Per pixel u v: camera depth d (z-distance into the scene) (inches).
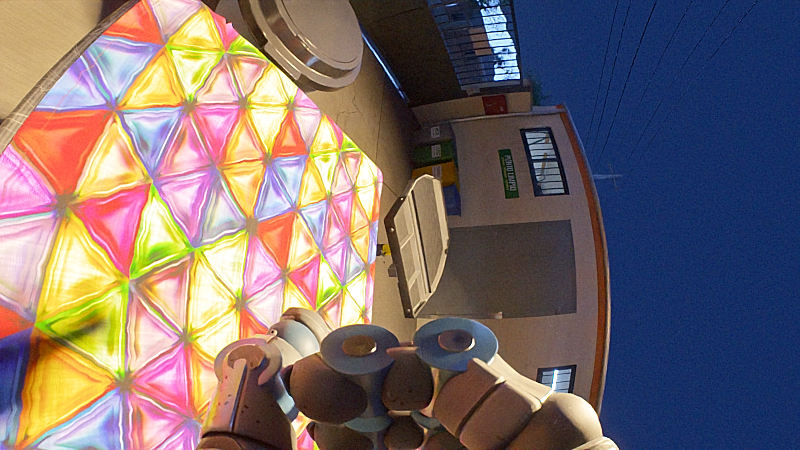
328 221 13.84
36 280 1.98
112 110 3.44
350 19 24.50
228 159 7.99
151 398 3.95
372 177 18.28
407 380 2.10
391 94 114.41
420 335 2.52
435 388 2.11
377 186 18.99
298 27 16.11
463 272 122.21
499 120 135.26
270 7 13.27
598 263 90.48
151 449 3.31
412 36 88.40
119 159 3.92
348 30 24.10
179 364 5.26
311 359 2.24
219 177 7.65
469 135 141.45
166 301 5.37
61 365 2.12
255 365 2.47
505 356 100.82
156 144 5.06
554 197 110.29
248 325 8.41
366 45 91.69
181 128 5.87
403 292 34.52
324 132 13.18
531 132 124.54
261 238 9.56
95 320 3.10
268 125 9.78
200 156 6.79
